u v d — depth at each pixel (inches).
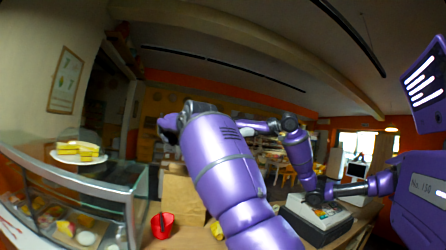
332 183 25.87
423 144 77.23
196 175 9.98
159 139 189.98
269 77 141.10
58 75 32.60
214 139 10.53
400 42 34.48
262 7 58.07
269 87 177.53
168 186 28.38
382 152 65.18
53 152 15.26
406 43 31.37
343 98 148.31
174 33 90.63
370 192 18.29
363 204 38.20
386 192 15.47
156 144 204.54
